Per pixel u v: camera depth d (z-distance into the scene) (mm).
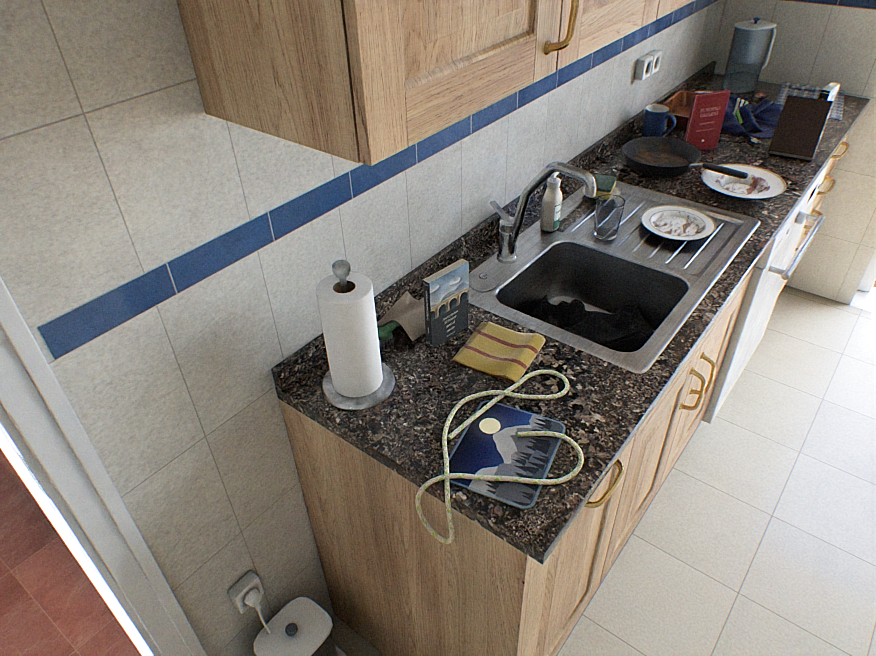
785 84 2558
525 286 1620
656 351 1320
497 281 1541
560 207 1693
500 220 1556
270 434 1319
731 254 1603
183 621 1292
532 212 1815
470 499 1048
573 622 1609
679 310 1430
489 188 1654
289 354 1275
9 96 731
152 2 818
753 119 2218
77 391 936
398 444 1146
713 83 2646
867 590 1843
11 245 791
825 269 2897
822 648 1719
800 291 3005
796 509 2064
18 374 846
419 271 1502
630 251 1643
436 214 1505
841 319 2830
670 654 1718
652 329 1648
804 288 3000
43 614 1857
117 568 1108
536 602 1184
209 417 1165
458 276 1304
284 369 1250
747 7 2567
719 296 1471
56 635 1807
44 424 902
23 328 824
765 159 2049
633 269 1605
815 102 2016
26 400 868
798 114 2030
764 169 1904
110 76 811
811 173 1960
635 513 1803
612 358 1307
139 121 862
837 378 2536
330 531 1499
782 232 1811
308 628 1484
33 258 818
